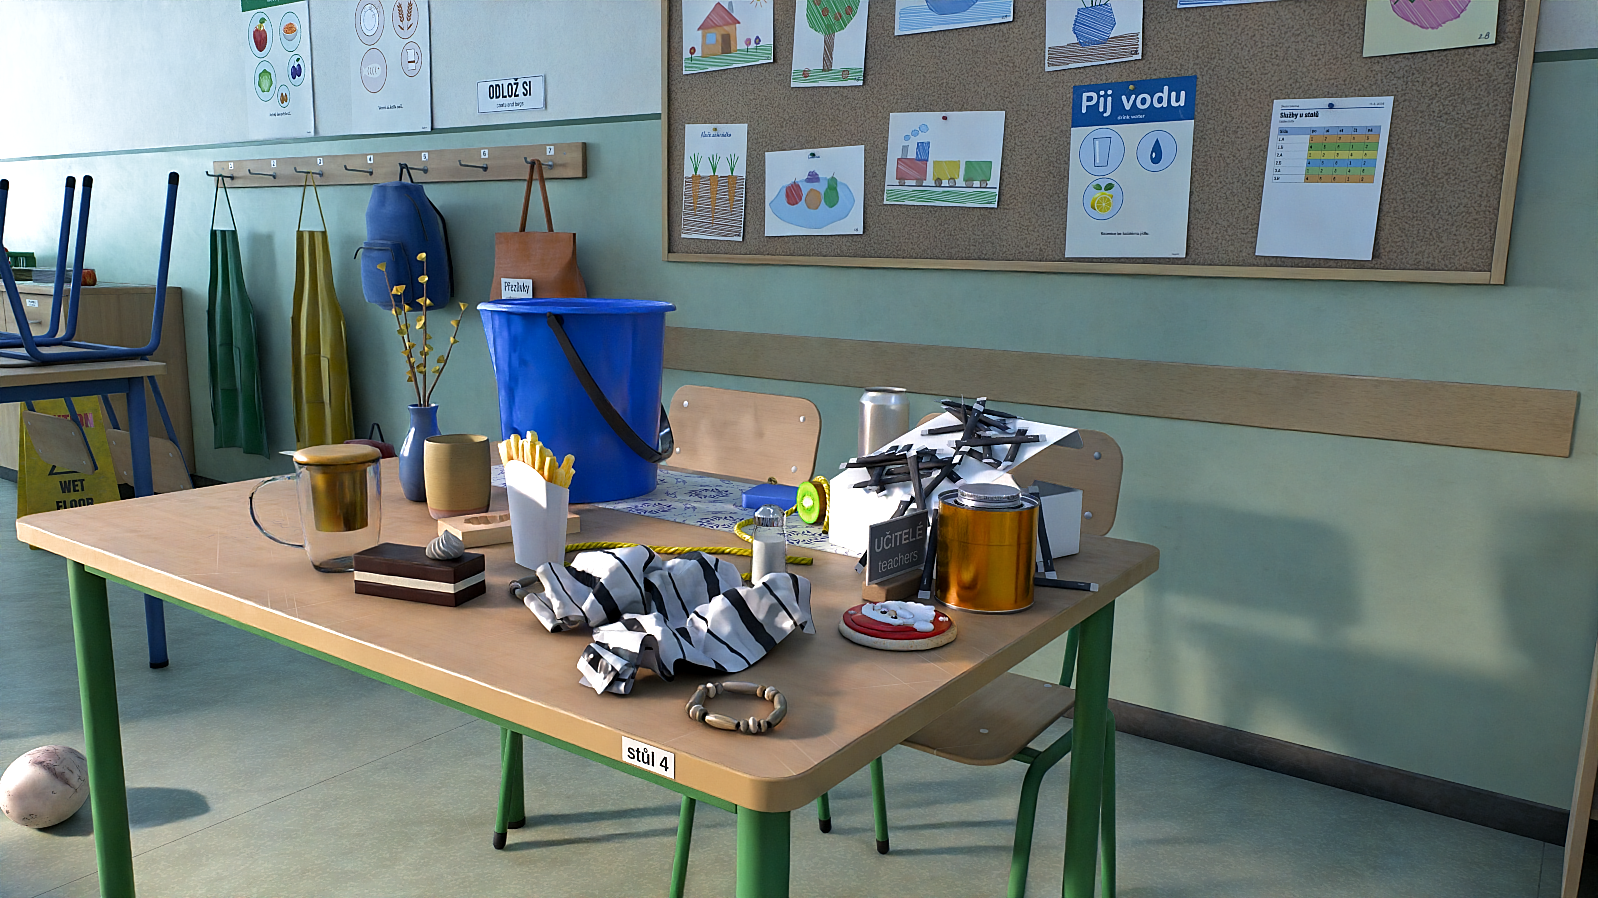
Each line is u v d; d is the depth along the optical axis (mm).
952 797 2254
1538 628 2089
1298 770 2365
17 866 1945
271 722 2544
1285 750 2375
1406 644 2220
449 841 2053
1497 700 2143
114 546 1306
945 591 1140
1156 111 2343
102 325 4466
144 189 4762
